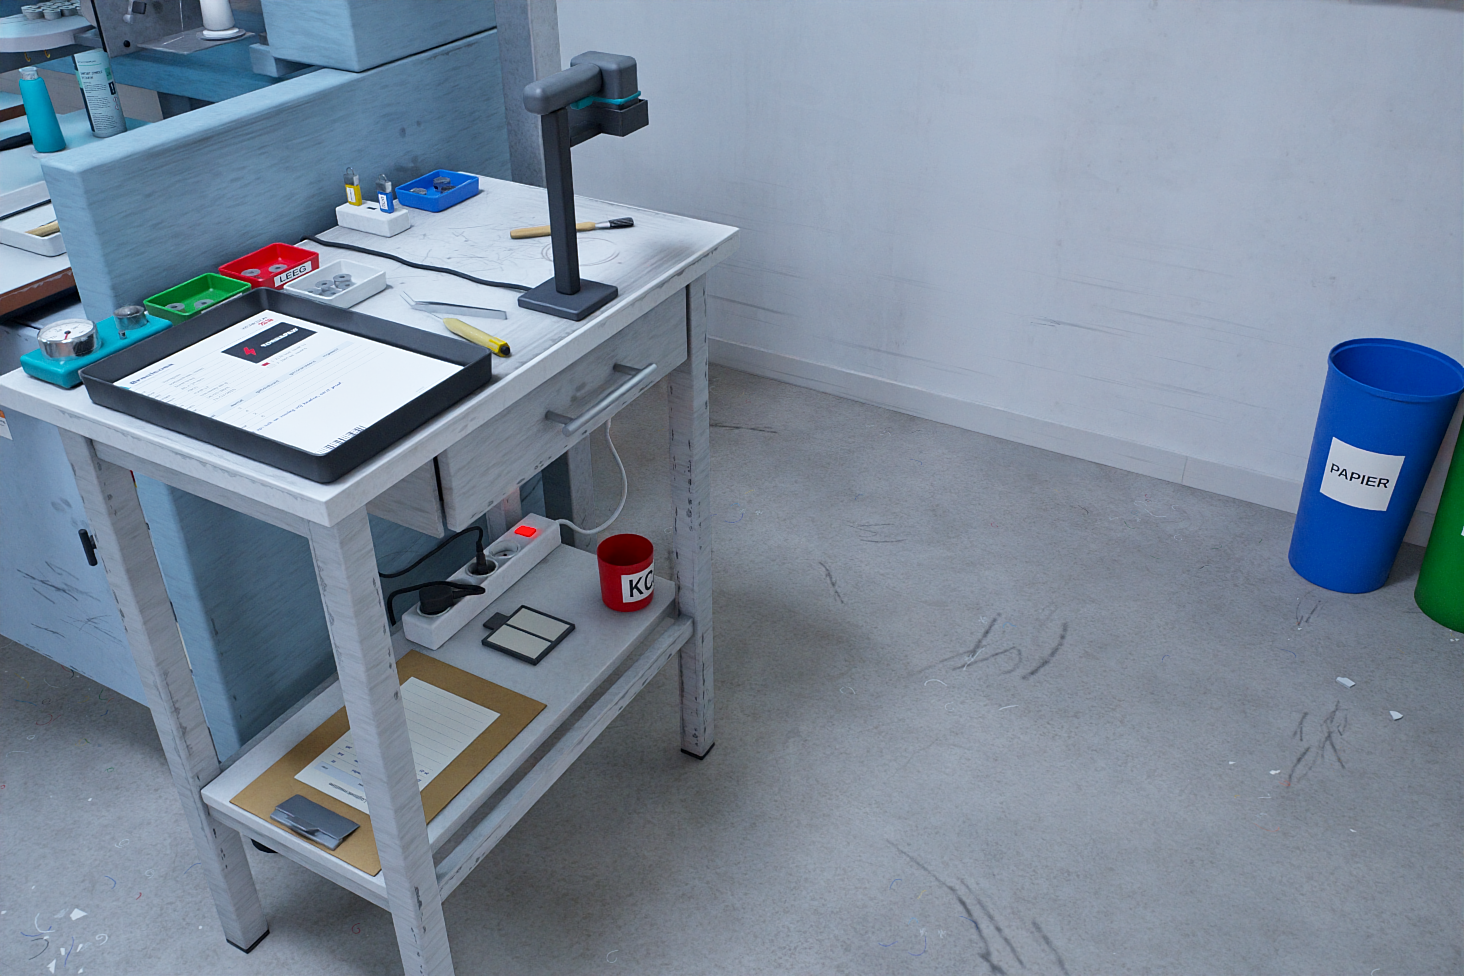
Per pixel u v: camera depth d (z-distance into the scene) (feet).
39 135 6.217
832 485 8.730
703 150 9.401
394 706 4.167
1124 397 8.657
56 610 6.081
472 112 5.846
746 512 8.458
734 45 8.873
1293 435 8.197
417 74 5.480
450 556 6.586
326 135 5.130
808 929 5.663
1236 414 8.320
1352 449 7.198
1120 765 6.493
